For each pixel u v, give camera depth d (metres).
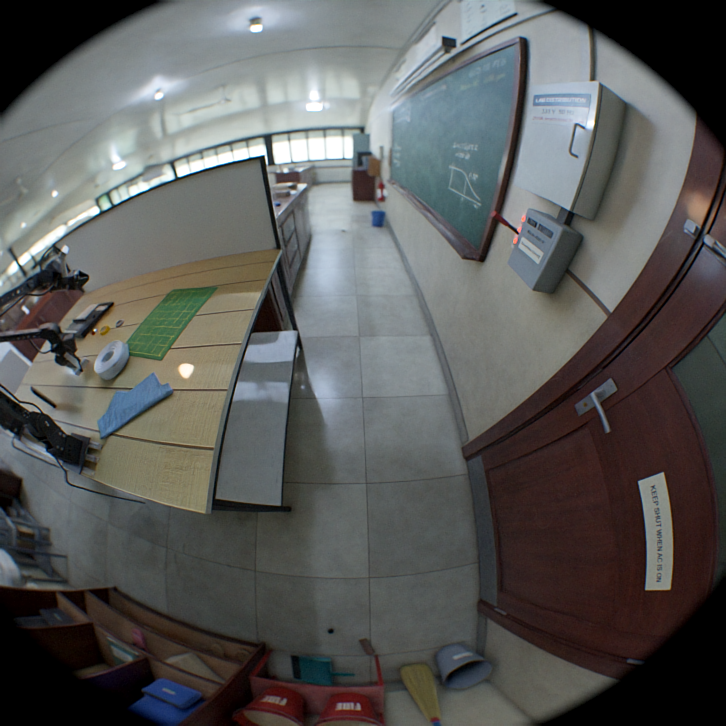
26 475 0.847
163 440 0.514
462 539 0.985
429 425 1.453
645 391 0.293
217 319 0.810
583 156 0.233
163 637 0.316
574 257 0.486
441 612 0.697
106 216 0.763
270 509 0.838
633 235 0.257
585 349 0.490
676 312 0.194
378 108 2.752
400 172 2.233
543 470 0.644
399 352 1.836
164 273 1.122
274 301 1.726
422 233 1.941
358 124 4.916
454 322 1.495
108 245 0.924
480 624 0.574
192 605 0.656
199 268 1.102
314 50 0.792
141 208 0.809
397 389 1.629
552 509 0.541
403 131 1.736
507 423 0.893
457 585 0.802
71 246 0.812
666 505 0.148
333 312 2.143
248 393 1.361
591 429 0.462
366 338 1.933
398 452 1.350
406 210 2.356
